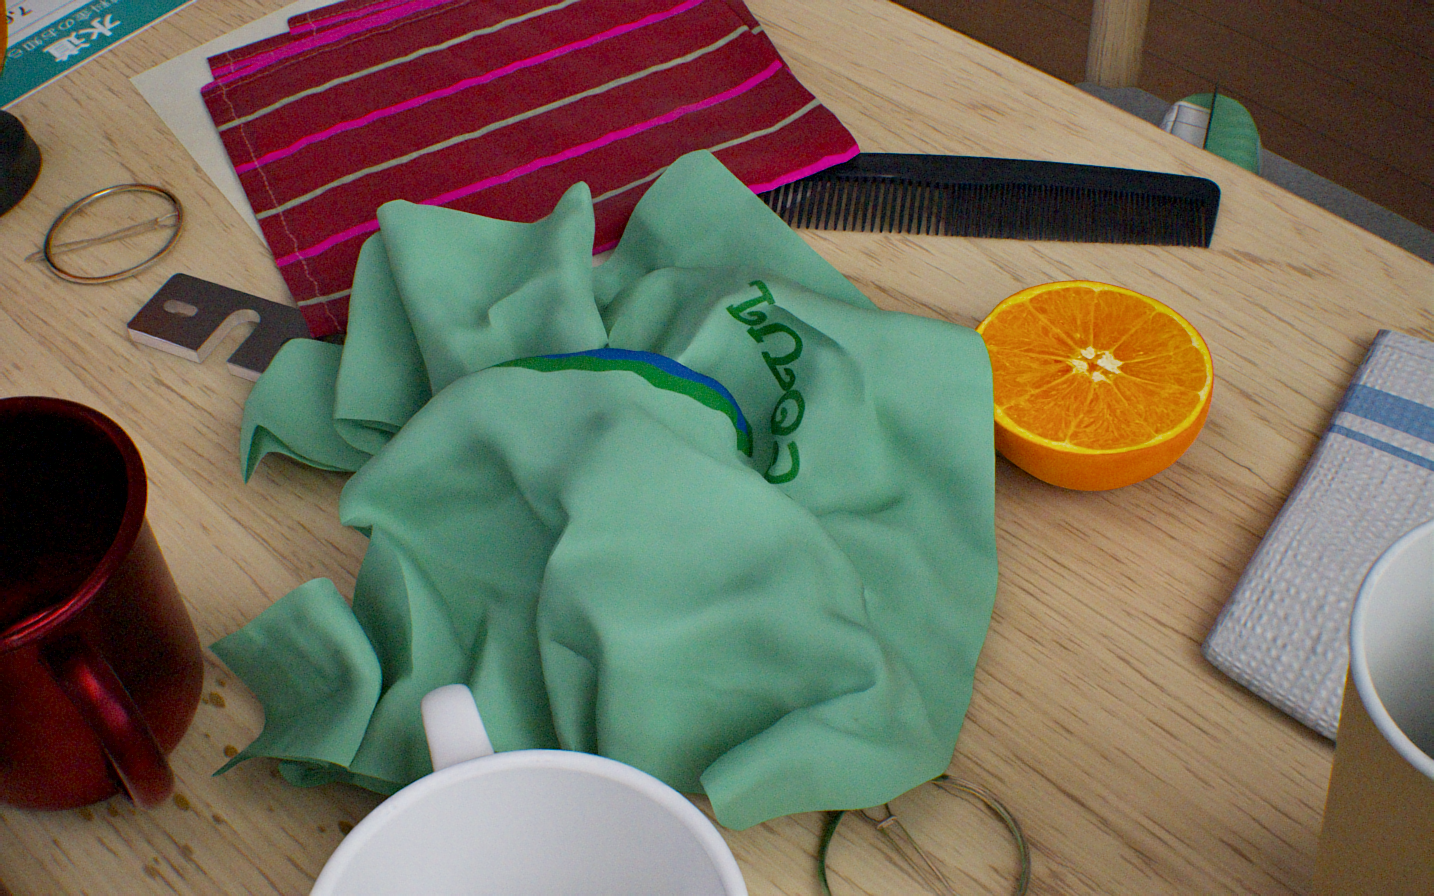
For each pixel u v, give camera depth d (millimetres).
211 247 649
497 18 722
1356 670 336
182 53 735
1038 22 1885
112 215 667
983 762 480
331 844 479
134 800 457
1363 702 333
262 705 511
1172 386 523
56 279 645
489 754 416
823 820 473
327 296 616
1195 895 448
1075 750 480
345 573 542
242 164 676
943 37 698
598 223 622
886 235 623
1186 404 518
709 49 695
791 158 637
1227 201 622
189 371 606
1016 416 518
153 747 444
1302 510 515
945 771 480
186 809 488
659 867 421
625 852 425
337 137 678
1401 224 989
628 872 430
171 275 640
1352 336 574
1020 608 513
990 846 463
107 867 478
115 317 628
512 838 426
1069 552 525
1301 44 1831
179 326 612
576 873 435
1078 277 602
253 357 599
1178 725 482
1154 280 598
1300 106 1762
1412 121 1736
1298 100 1769
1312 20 1858
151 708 482
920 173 638
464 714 423
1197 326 582
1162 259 605
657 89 681
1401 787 335
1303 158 1709
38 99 724
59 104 720
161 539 556
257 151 680
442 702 427
